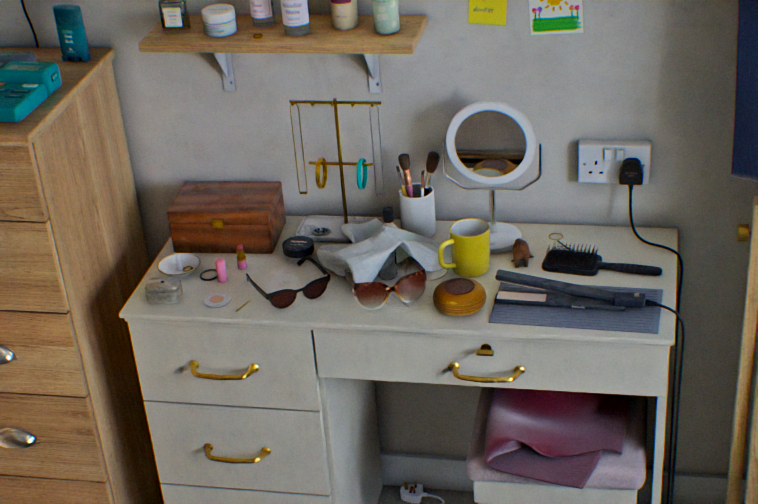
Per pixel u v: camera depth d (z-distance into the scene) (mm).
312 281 2671
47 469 2988
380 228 2811
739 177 2531
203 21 2682
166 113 2954
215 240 2871
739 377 2721
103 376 2929
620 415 2787
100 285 2889
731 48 2630
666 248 2757
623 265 2702
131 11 2837
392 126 2864
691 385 3073
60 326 2757
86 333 2831
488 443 2677
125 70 2916
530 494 2741
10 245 2670
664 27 2633
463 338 2591
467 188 2799
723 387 3059
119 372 3015
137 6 2828
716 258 2885
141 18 2841
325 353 2676
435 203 2945
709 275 2910
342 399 2904
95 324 2873
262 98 2888
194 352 2739
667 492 3044
